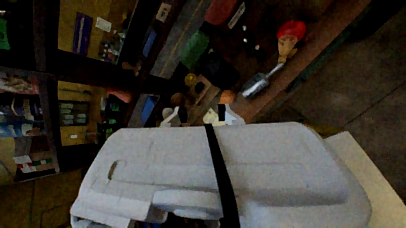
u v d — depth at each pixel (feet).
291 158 0.225
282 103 3.476
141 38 1.575
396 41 1.921
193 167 0.254
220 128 0.324
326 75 2.776
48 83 0.941
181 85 2.637
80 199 0.216
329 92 2.730
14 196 9.938
